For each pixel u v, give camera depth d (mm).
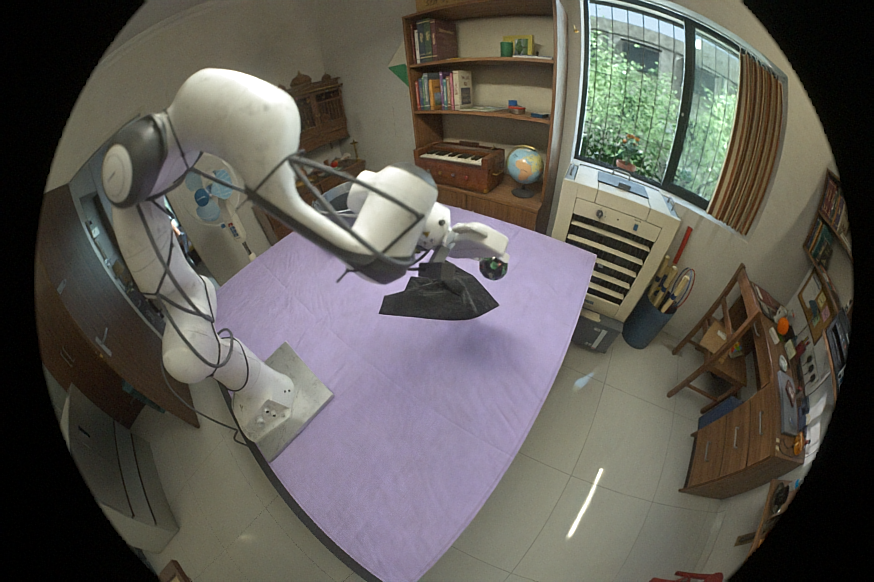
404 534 335
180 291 202
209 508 619
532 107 1144
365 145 2086
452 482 422
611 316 1223
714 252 896
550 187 1272
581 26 658
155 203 173
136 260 164
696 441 773
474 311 741
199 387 1269
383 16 1078
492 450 467
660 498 648
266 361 628
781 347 380
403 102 1573
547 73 955
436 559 291
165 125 111
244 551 490
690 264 1058
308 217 263
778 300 562
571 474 919
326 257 1001
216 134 159
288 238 1158
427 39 926
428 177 329
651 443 910
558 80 796
